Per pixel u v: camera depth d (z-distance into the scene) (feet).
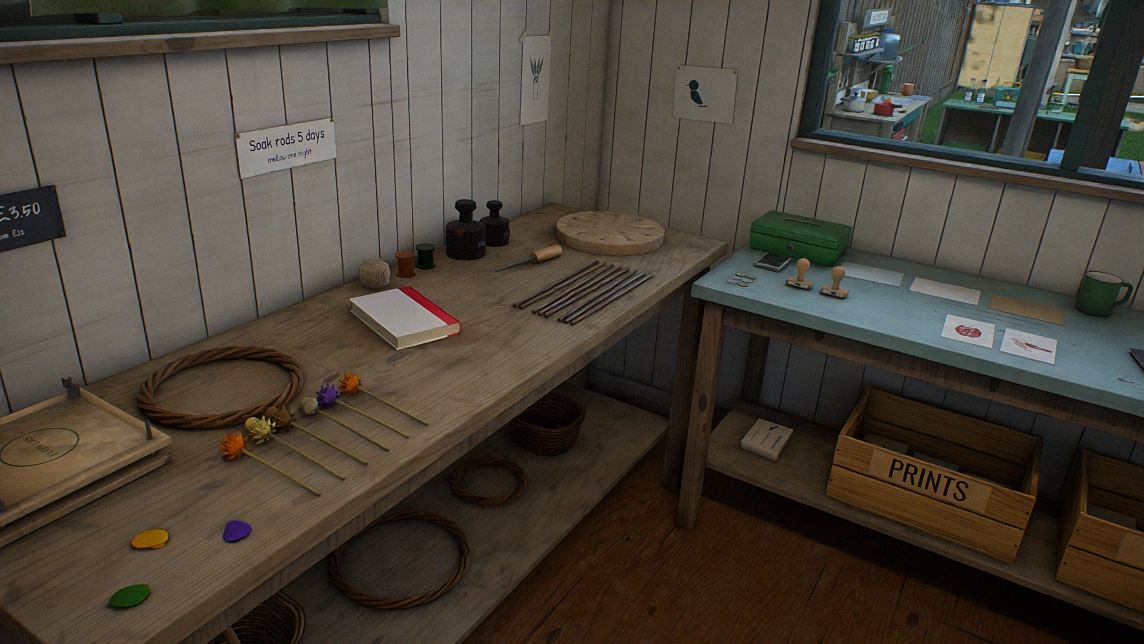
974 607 6.848
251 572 3.180
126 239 4.420
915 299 6.509
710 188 8.271
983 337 5.870
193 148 4.621
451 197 6.773
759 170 7.925
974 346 5.729
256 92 4.882
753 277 6.766
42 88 3.860
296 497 3.587
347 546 6.144
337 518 3.548
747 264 7.083
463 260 6.459
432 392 4.501
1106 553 5.904
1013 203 6.814
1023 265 6.929
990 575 7.226
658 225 7.253
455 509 6.616
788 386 8.535
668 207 8.606
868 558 7.357
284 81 5.035
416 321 5.135
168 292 4.723
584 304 5.705
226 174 4.852
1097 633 6.641
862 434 7.734
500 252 6.676
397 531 6.331
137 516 3.418
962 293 6.678
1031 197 6.727
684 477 7.424
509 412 4.897
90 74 4.032
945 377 5.870
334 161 5.581
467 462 7.124
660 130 8.360
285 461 3.833
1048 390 5.385
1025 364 5.499
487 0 6.510
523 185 7.669
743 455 7.557
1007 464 7.082
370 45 5.566
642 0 8.000
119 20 4.162
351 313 5.419
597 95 8.430
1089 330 6.097
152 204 4.495
